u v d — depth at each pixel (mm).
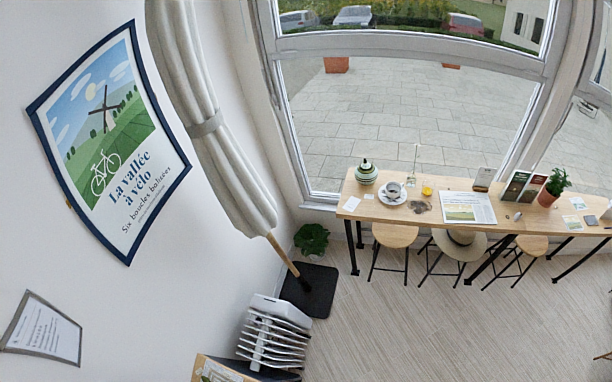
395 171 1270
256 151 1210
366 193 1158
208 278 853
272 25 749
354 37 775
